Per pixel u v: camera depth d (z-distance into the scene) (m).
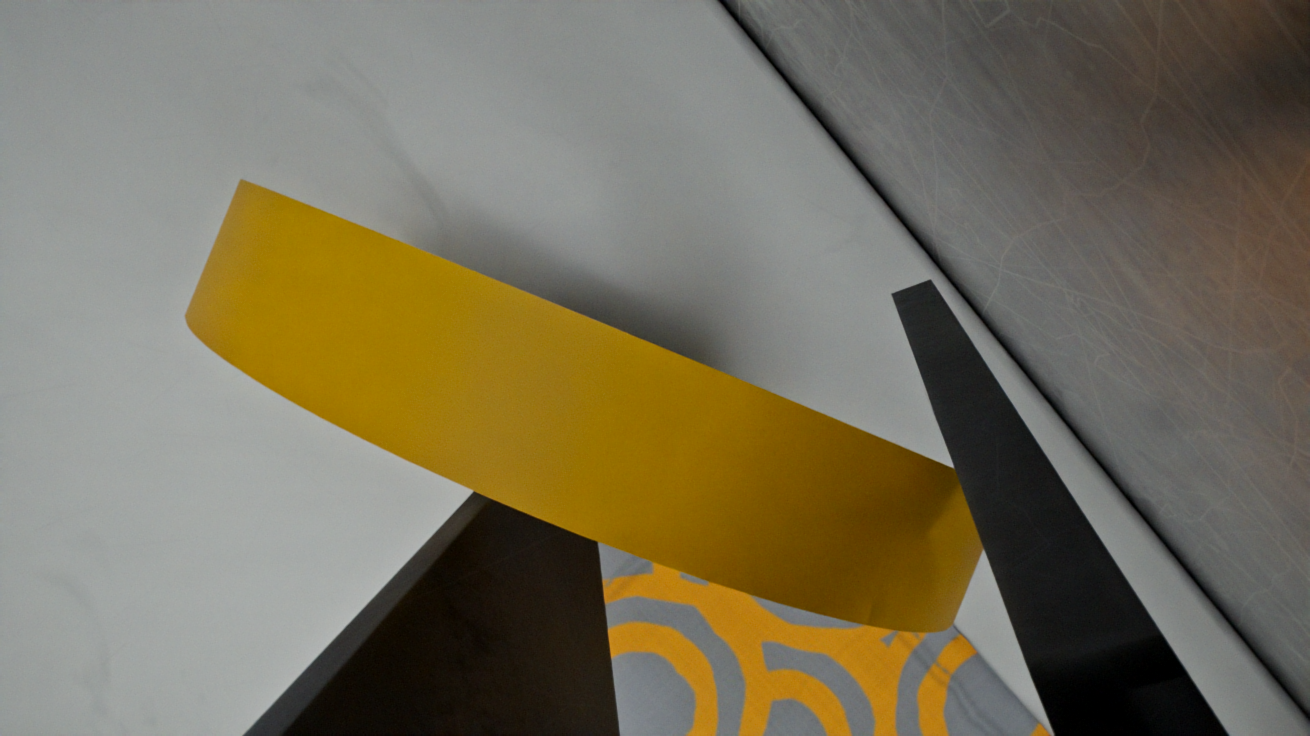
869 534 0.087
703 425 0.080
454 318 0.080
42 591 0.175
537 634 0.088
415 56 0.179
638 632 0.191
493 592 0.084
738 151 0.190
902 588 0.092
